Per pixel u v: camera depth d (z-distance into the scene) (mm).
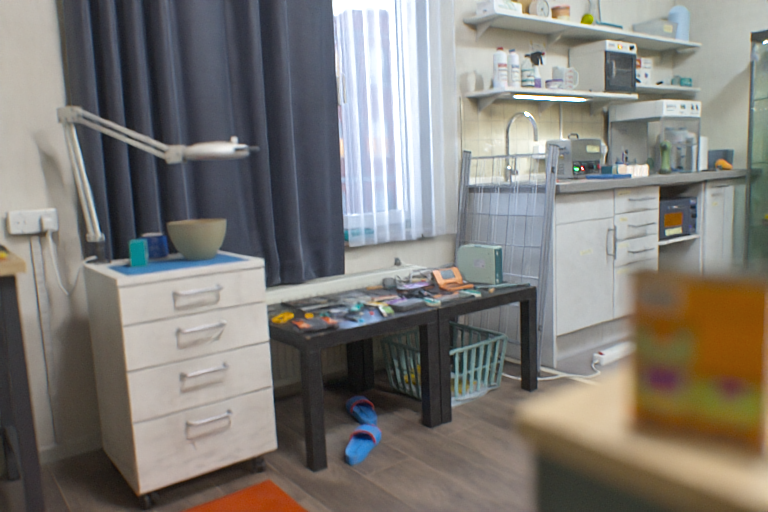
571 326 2972
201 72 2272
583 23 3454
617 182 3031
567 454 490
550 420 505
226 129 2355
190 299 1797
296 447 2200
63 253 2147
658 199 3343
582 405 533
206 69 2279
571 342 3091
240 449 1933
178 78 2264
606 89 3504
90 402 2242
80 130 2064
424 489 1873
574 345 3108
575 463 486
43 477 2059
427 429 2301
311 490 1897
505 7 3091
